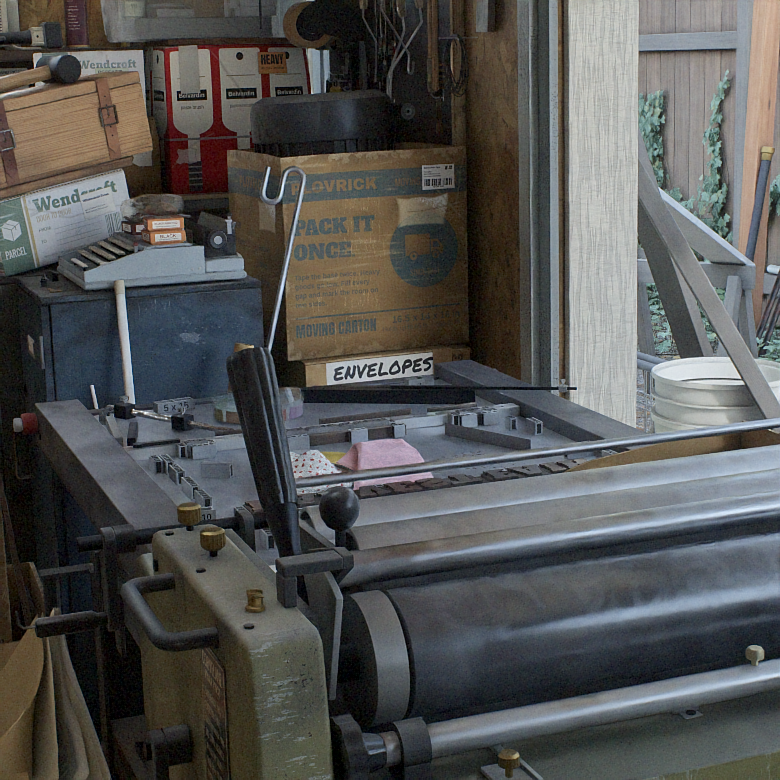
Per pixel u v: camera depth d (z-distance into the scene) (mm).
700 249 5859
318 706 1126
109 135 3213
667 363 3453
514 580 1277
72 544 2918
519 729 1191
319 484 1509
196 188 3704
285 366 3262
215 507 1977
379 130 3205
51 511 2932
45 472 2957
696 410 3240
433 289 3262
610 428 2236
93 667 2976
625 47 2918
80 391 2871
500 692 1254
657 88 8374
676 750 1207
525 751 1212
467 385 2613
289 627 1134
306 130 3149
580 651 1264
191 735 1302
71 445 2220
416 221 3219
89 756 1957
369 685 1219
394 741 1158
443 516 1365
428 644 1219
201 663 1233
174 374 2930
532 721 1195
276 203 3021
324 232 3145
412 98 3505
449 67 3244
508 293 3191
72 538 2916
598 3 2882
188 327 2923
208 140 3691
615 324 3017
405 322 3250
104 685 2209
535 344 3020
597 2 2881
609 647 1274
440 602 1242
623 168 2962
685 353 4306
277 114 3166
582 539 1331
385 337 3239
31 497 3189
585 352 3004
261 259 3243
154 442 2231
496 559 1306
